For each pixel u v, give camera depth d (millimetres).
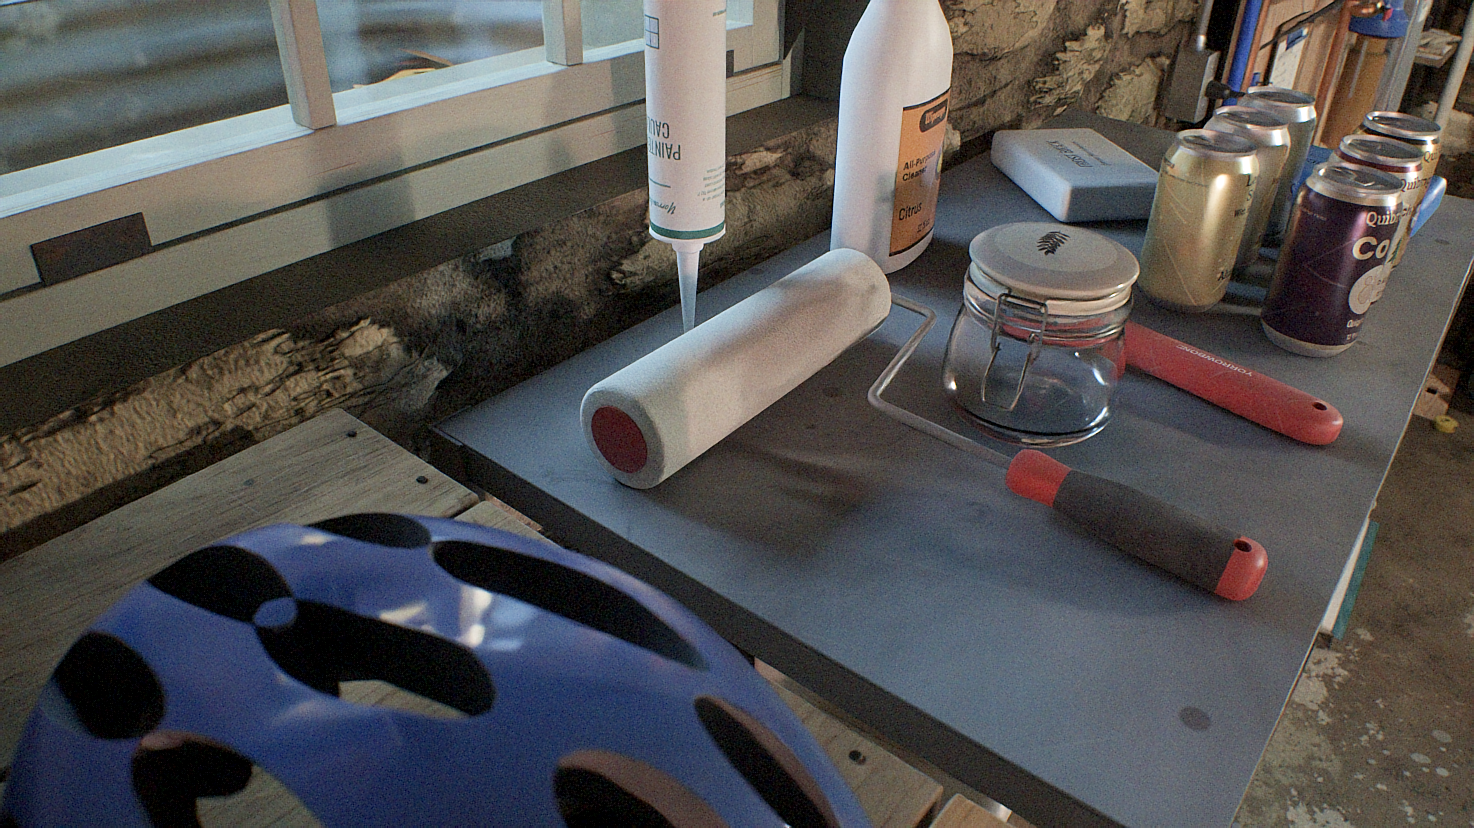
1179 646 450
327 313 587
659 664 210
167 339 553
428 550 254
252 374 552
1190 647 449
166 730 201
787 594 476
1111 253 553
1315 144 2516
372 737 186
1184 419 612
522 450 572
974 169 999
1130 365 668
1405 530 2943
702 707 209
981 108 1138
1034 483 514
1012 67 1175
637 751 186
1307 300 661
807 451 576
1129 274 539
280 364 563
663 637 234
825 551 503
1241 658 443
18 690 363
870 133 716
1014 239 563
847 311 628
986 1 1035
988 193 941
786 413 610
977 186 957
